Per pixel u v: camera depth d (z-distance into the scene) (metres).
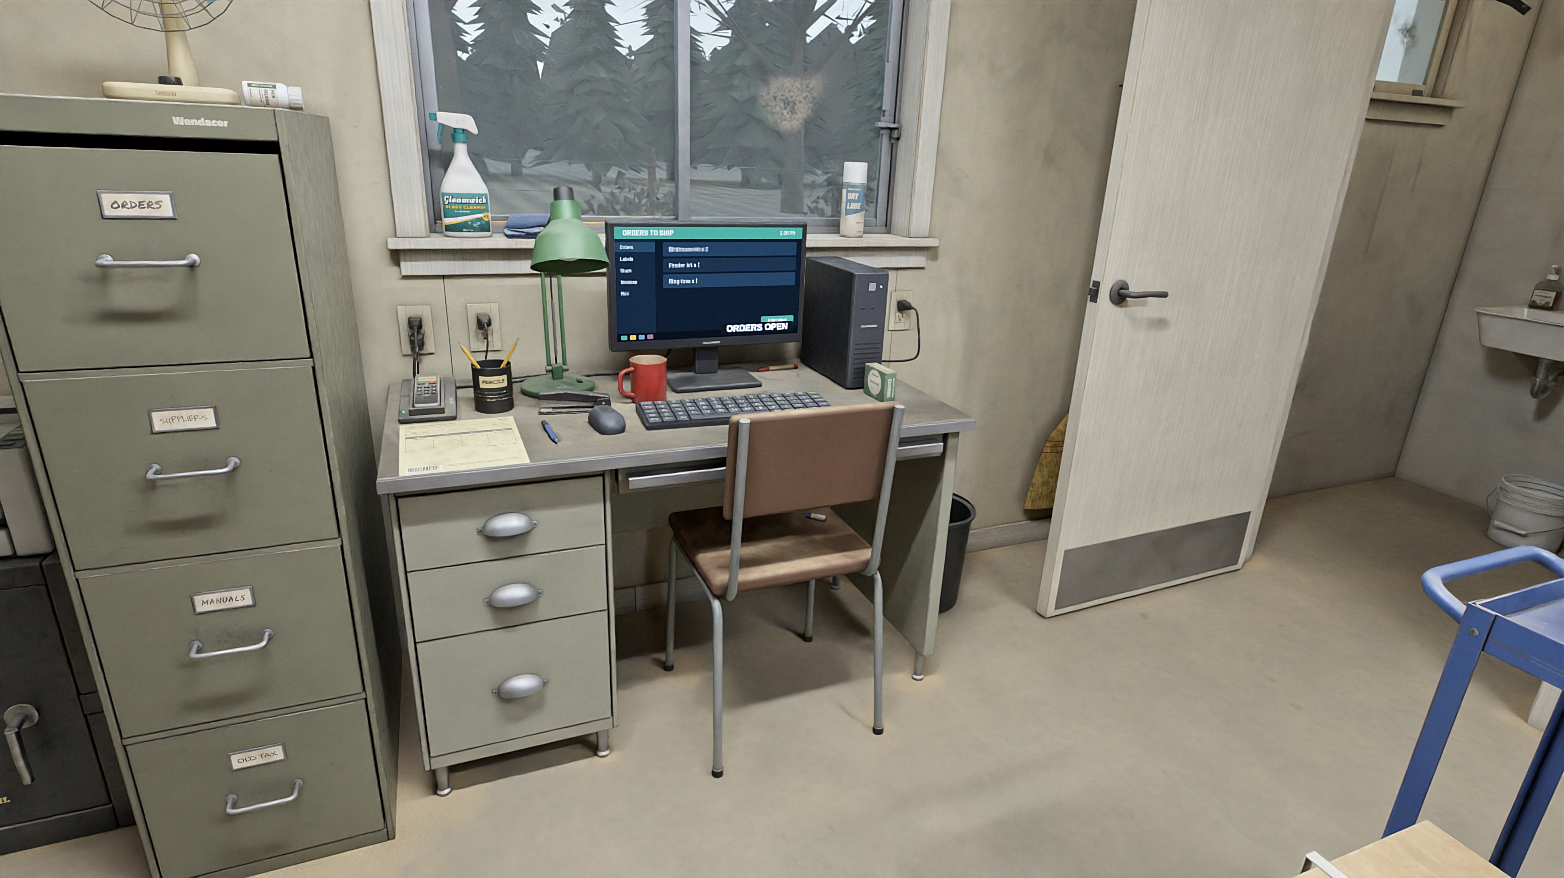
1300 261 2.393
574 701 1.705
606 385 1.958
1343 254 3.093
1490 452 3.362
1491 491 3.371
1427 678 2.228
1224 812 1.732
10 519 1.356
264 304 1.201
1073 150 2.461
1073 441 2.242
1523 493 2.979
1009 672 2.172
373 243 1.813
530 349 2.022
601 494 1.578
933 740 1.907
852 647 2.251
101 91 1.552
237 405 1.230
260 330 1.210
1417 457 3.618
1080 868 1.579
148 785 1.359
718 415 1.721
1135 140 1.986
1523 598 0.986
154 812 1.377
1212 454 2.509
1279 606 2.563
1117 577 2.504
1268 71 2.098
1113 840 1.648
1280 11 2.050
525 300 1.980
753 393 1.947
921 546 2.020
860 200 2.222
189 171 1.116
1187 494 2.521
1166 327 2.242
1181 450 2.440
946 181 2.326
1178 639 2.359
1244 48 2.039
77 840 1.542
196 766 1.380
